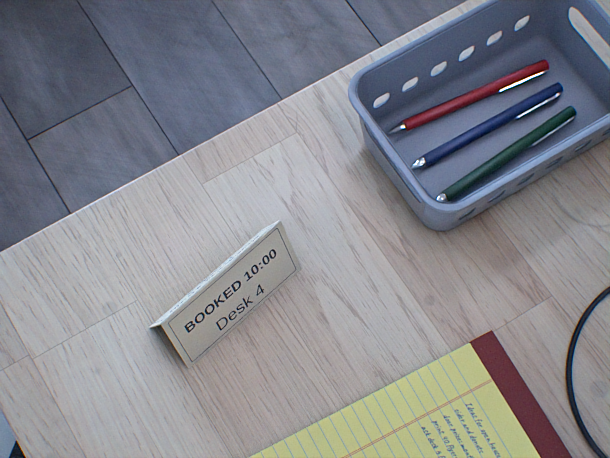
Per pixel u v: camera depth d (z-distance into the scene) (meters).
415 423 0.788
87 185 1.697
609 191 0.865
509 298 0.831
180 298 0.832
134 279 0.838
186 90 1.762
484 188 0.788
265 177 0.871
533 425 0.787
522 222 0.855
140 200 0.864
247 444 0.789
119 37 1.802
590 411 0.796
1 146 1.725
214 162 0.877
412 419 0.789
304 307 0.829
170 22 1.812
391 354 0.814
